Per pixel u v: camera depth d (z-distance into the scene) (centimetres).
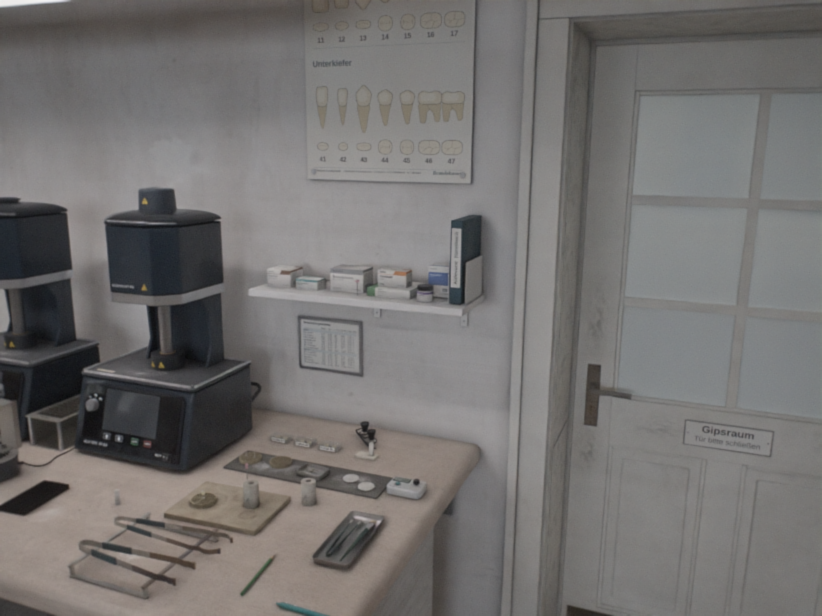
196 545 148.1
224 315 231.6
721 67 196.6
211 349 203.4
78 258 249.8
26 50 239.6
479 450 206.3
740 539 222.0
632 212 214.6
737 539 221.2
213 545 153.2
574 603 245.7
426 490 178.7
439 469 190.4
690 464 223.0
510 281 194.0
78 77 233.9
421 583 172.5
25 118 245.8
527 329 193.2
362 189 204.6
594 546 238.8
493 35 182.5
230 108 215.2
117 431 192.2
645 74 204.0
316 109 203.5
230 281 228.0
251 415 211.2
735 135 200.3
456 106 188.4
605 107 209.7
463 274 180.7
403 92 193.0
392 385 213.9
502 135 186.8
